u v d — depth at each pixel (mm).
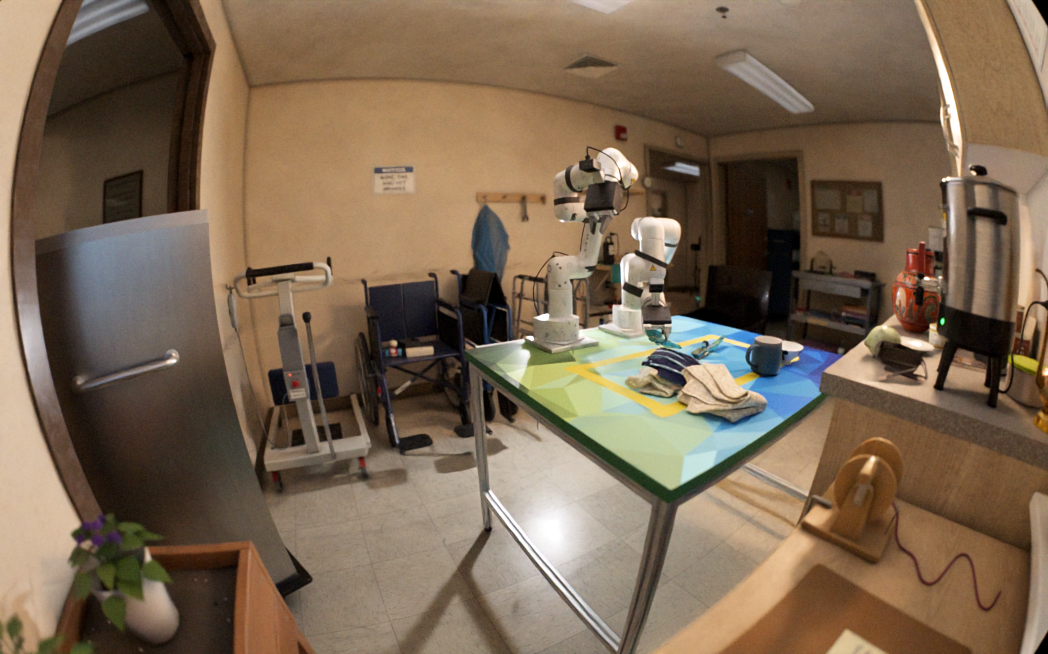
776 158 3236
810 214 3022
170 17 634
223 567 397
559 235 3258
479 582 1198
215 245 1483
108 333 541
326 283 1611
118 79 1019
